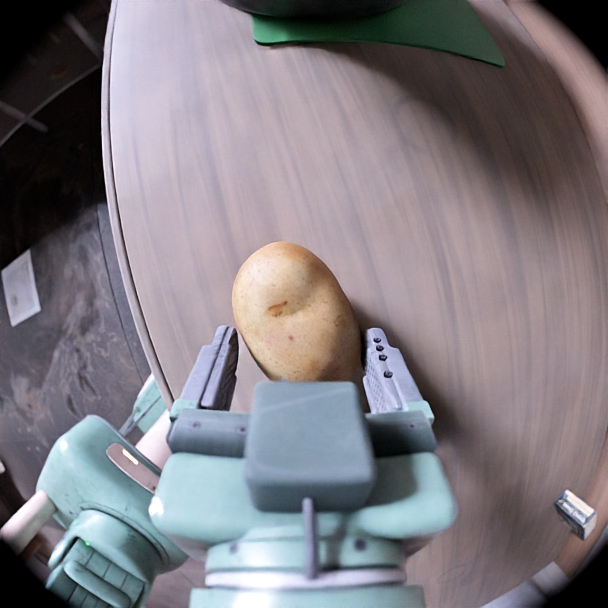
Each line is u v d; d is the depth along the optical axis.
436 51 0.196
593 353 0.245
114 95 0.185
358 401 0.079
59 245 1.019
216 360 0.142
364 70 0.198
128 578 0.225
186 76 0.189
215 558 0.054
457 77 0.201
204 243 0.209
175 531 0.058
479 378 0.234
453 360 0.230
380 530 0.061
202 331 0.216
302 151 0.205
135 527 0.301
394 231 0.215
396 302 0.221
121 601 0.177
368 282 0.218
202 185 0.203
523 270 0.225
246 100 0.197
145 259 0.207
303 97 0.199
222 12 0.180
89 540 0.229
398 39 0.190
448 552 0.266
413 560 0.262
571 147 0.214
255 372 0.221
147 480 0.375
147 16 0.172
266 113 0.199
